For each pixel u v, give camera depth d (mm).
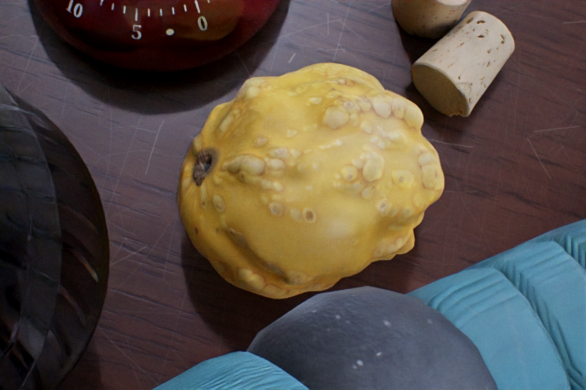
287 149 200
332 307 59
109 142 258
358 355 54
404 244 226
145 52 235
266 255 201
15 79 257
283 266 203
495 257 68
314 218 197
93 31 231
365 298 60
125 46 233
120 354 251
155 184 258
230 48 247
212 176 209
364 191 202
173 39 232
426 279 263
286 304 258
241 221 200
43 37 259
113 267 253
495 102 273
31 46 258
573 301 63
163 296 254
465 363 56
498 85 273
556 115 275
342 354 54
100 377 249
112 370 250
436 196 220
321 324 57
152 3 222
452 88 250
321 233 199
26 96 256
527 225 269
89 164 256
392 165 209
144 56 237
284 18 268
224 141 212
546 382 58
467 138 270
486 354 58
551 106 275
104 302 252
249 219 199
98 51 239
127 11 224
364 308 58
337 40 269
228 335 255
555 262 65
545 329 61
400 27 272
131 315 252
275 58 266
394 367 54
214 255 215
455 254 265
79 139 257
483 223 268
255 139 205
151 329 253
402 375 54
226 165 206
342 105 206
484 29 254
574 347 61
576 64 278
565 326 61
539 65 276
